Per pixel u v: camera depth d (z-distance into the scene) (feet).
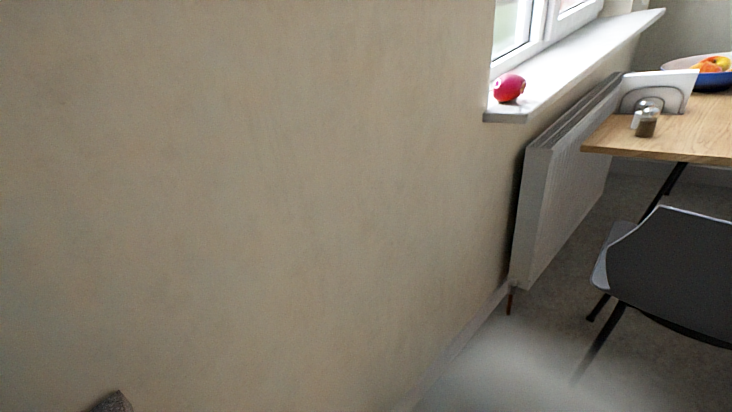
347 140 1.906
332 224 2.029
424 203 2.633
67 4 1.007
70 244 1.191
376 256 2.424
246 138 1.505
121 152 1.209
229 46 1.342
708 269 1.950
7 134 1.006
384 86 1.970
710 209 4.966
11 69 0.971
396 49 1.944
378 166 2.146
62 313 1.239
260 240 1.720
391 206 2.363
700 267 1.975
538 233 3.701
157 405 1.614
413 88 2.143
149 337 1.486
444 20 2.143
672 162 5.646
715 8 4.617
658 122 3.171
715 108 3.129
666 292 2.195
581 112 3.706
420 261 2.864
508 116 2.662
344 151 1.916
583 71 3.071
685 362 3.366
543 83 3.040
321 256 2.049
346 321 2.421
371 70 1.868
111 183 1.218
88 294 1.276
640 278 2.281
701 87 3.386
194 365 1.684
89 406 1.404
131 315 1.405
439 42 2.175
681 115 3.175
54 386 1.294
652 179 5.867
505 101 2.864
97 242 1.244
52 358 1.261
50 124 1.062
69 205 1.156
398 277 2.708
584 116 3.625
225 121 1.421
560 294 4.381
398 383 3.298
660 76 3.178
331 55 1.668
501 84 2.782
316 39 1.587
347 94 1.807
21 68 0.984
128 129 1.202
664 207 1.972
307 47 1.569
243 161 1.529
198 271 1.545
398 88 2.052
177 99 1.277
